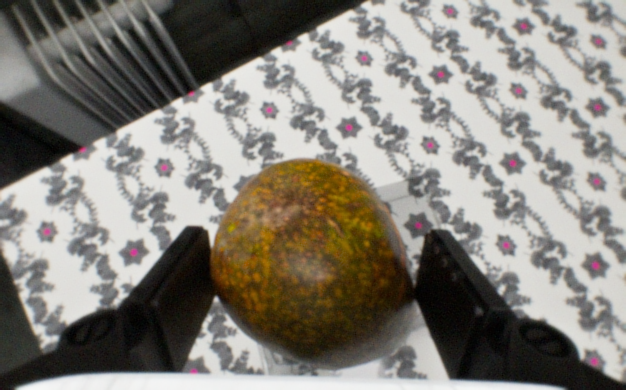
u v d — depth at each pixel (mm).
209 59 1209
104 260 319
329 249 83
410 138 357
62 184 336
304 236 84
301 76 373
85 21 655
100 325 67
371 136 357
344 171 101
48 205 331
